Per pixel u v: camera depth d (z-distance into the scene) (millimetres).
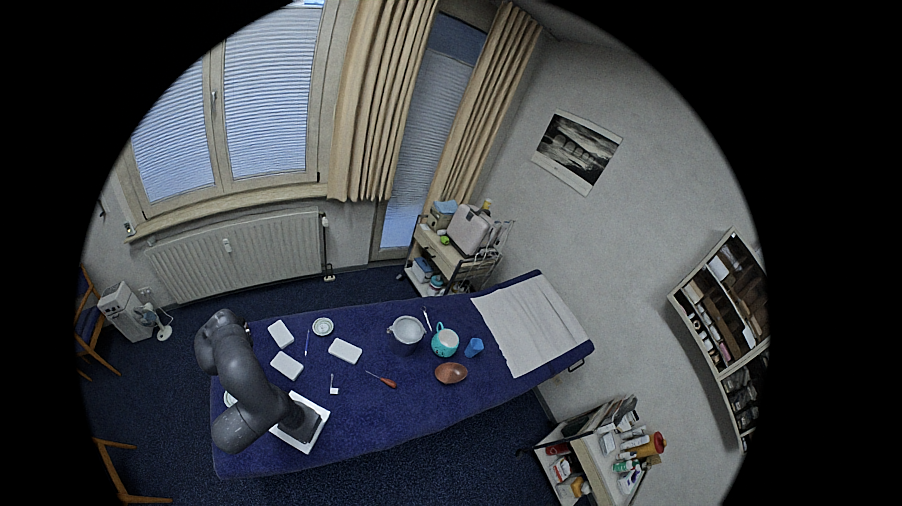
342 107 852
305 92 777
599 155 879
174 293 1130
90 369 593
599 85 619
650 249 820
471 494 1241
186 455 821
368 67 691
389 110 930
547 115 1045
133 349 951
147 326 977
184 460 796
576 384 1457
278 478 1002
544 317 1255
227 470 520
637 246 888
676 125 382
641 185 739
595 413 1208
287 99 761
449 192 1644
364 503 1070
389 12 397
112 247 573
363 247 1955
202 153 722
